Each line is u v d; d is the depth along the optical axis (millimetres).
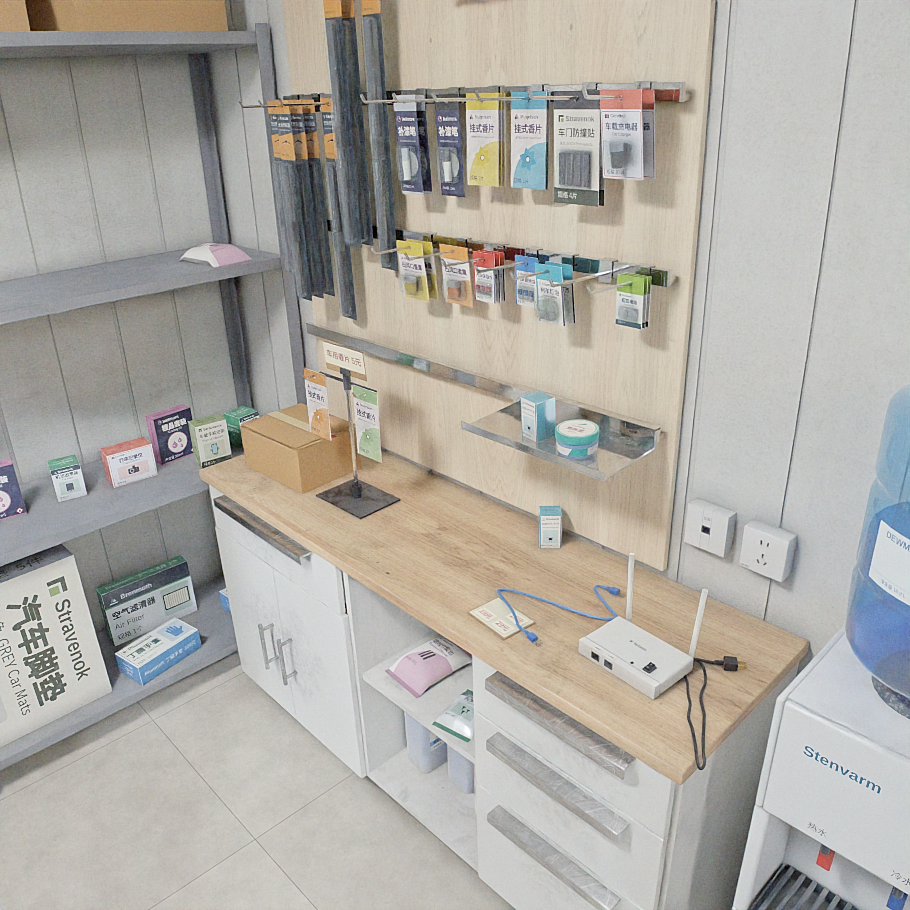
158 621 2602
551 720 1329
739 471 1435
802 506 1364
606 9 1315
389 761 2087
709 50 1218
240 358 2676
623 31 1306
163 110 2269
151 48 1961
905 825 973
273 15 2006
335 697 2010
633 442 1516
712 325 1383
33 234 2124
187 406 2407
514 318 1701
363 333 2122
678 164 1313
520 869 1616
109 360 2376
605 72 1356
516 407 1704
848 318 1206
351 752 2049
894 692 1044
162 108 2266
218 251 2160
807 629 1431
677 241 1361
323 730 2138
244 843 1970
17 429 2243
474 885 1850
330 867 1903
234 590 2291
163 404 2541
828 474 1310
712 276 1358
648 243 1404
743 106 1220
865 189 1129
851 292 1191
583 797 1361
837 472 1298
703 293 1376
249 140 2268
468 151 1547
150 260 2275
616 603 1559
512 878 1652
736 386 1386
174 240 2409
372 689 1966
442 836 1867
